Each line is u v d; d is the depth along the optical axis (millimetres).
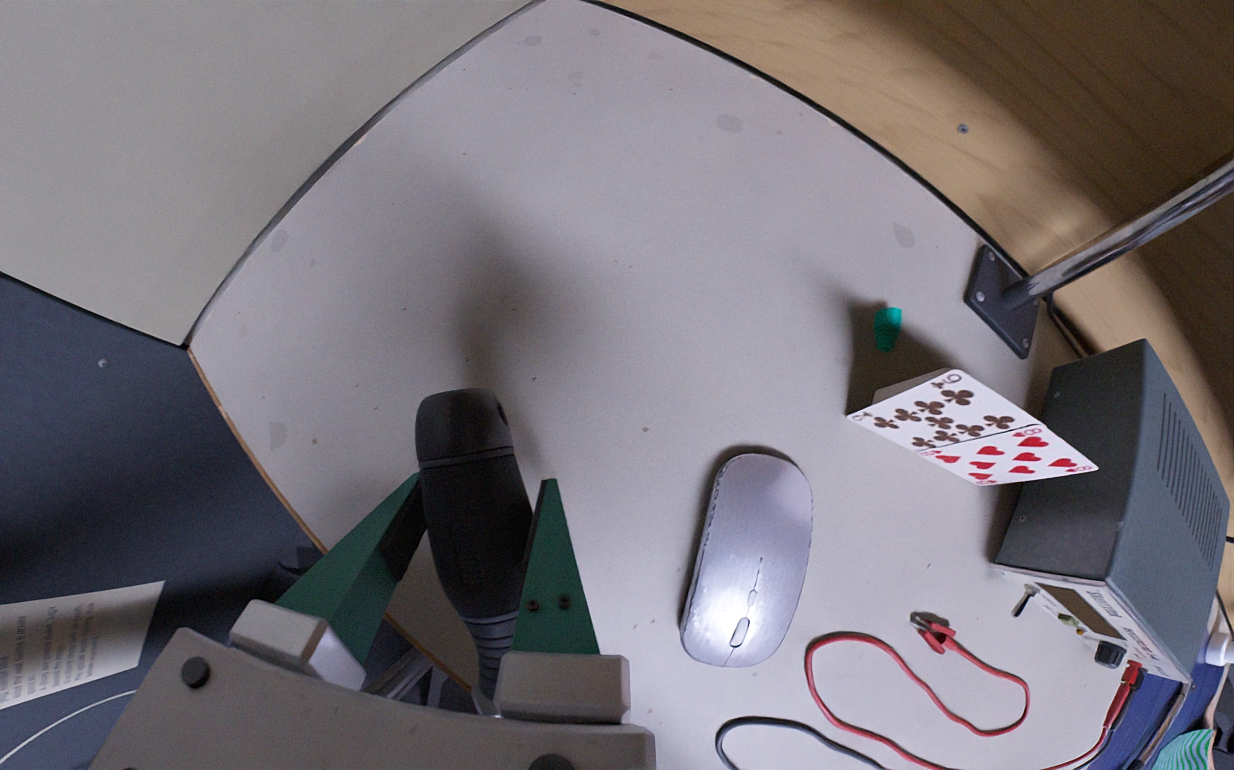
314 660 57
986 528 198
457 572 96
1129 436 124
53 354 118
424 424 104
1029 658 171
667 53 284
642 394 219
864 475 208
